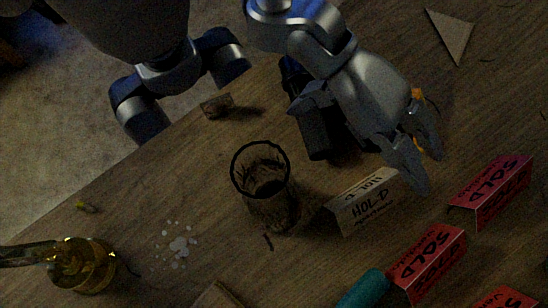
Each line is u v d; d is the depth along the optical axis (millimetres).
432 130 537
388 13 788
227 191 722
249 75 778
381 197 659
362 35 780
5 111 1849
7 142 1806
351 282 663
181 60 956
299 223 696
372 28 782
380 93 474
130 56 836
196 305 636
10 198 1734
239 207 712
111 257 698
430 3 785
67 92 1847
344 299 622
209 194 723
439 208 682
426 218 680
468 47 754
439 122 721
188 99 1785
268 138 741
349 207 638
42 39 1935
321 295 662
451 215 678
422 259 620
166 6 766
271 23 462
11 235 1690
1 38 1773
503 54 745
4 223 1707
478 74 739
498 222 668
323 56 459
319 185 710
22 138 1805
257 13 465
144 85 998
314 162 722
